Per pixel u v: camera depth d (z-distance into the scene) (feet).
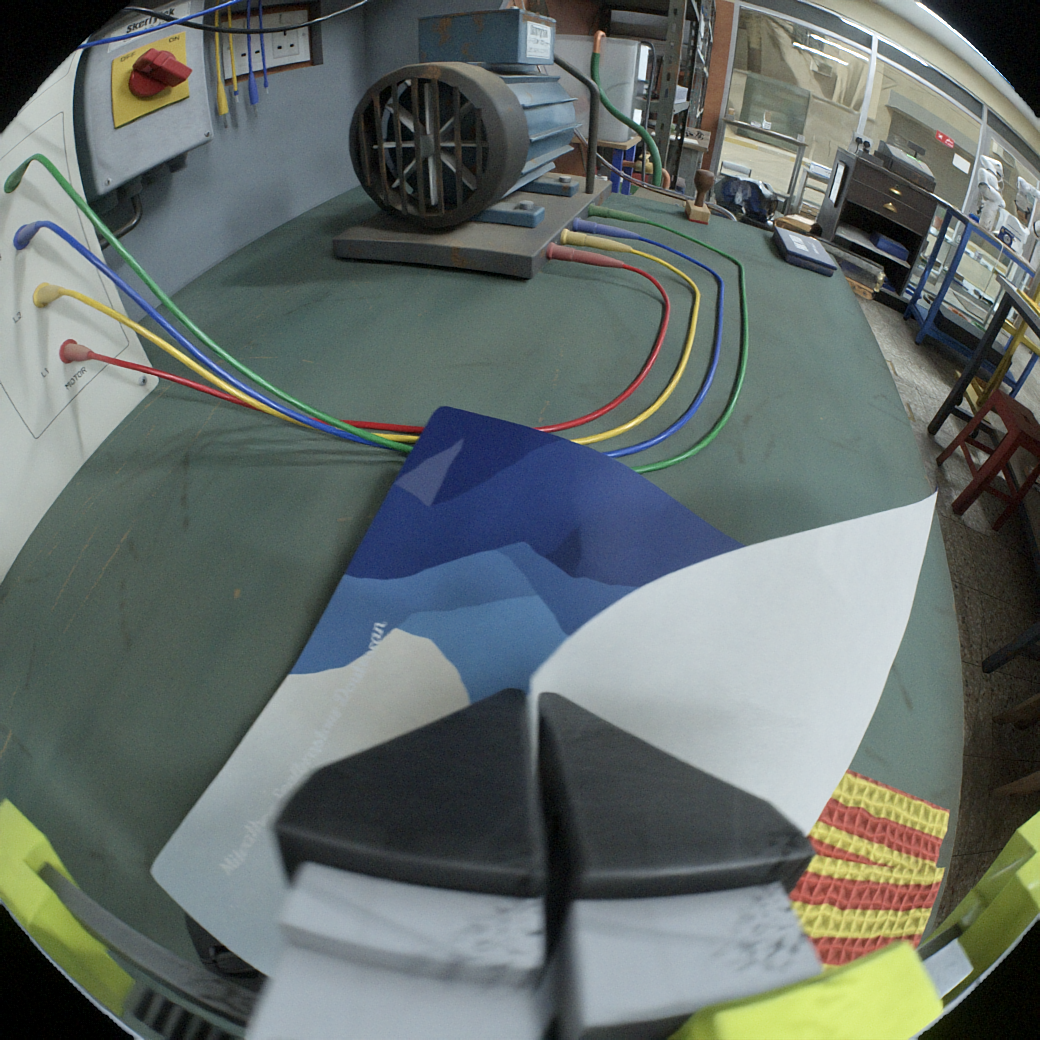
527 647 0.488
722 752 0.325
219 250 1.312
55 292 0.455
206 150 1.023
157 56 0.430
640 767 0.191
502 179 0.935
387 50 1.352
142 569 0.593
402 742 0.192
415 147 0.892
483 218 1.178
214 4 0.549
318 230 1.434
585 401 0.832
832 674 0.334
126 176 0.669
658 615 0.321
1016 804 2.144
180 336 0.546
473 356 0.909
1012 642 2.755
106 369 0.720
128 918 0.280
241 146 1.149
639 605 0.314
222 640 0.539
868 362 1.013
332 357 0.910
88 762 0.401
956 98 4.988
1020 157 4.566
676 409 0.830
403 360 0.900
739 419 0.824
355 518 0.665
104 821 0.358
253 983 0.236
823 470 0.756
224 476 0.710
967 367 4.283
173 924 0.300
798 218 6.348
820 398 0.888
